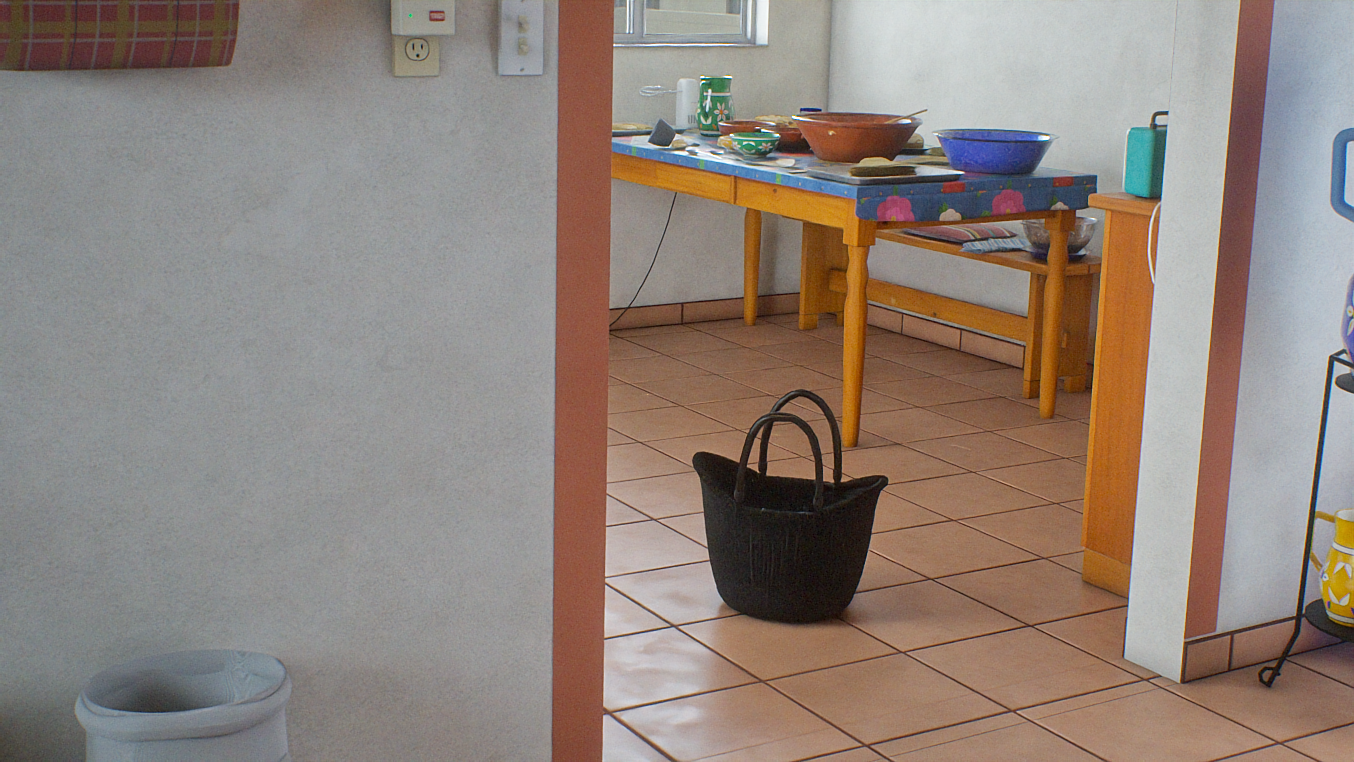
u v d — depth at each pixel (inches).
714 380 241.82
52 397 92.57
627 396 231.84
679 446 208.40
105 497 95.02
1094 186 218.59
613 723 132.18
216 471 97.89
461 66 100.63
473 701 109.13
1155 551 143.16
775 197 216.98
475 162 102.22
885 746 129.38
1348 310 133.51
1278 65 134.35
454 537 106.25
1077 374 239.16
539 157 104.24
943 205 207.01
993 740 130.81
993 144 213.45
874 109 275.72
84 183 91.30
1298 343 141.65
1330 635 150.39
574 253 106.63
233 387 97.46
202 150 94.07
